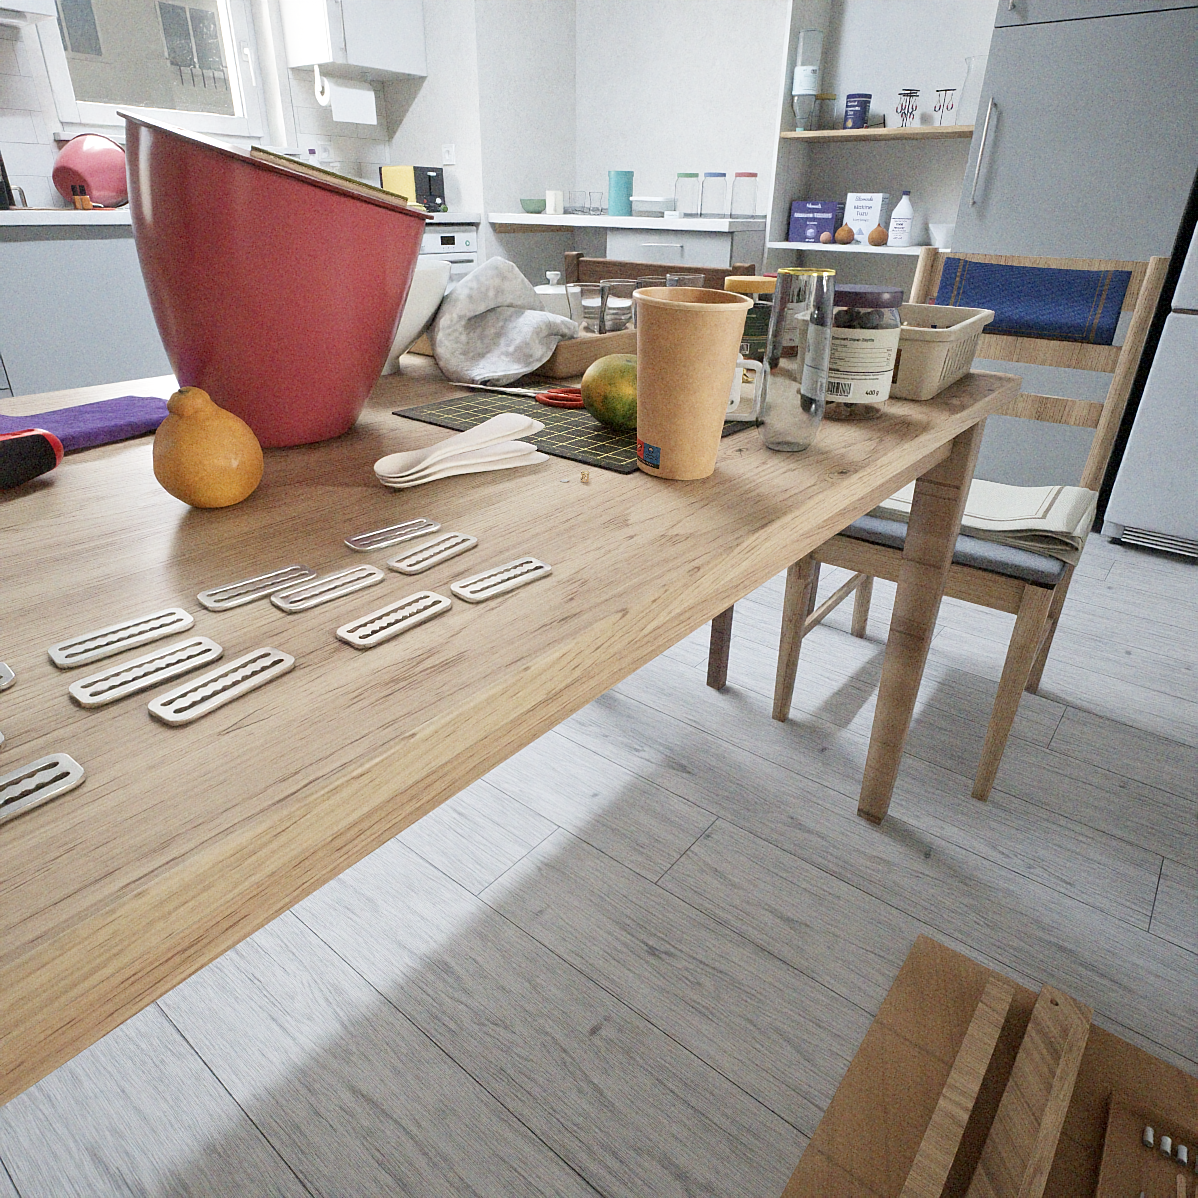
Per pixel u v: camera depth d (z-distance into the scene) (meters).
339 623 0.406
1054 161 2.280
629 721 1.605
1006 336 1.521
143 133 0.560
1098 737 1.583
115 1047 0.973
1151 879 1.247
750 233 3.062
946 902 1.199
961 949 1.123
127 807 0.281
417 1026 1.005
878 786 1.318
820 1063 0.970
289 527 0.523
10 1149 0.868
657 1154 0.874
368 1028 1.001
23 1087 0.288
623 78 3.662
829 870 1.253
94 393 0.866
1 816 0.272
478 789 1.412
